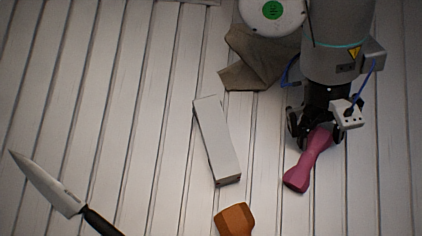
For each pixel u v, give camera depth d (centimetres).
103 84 87.6
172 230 78.0
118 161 82.2
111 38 91.2
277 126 84.7
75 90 87.2
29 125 84.6
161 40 91.1
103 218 77.1
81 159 82.4
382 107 86.1
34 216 78.8
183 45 90.7
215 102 78.1
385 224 78.6
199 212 79.1
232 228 72.4
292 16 59.7
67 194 79.2
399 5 95.5
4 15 92.9
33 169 81.2
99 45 90.6
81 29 91.9
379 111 85.9
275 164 82.1
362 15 58.4
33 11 93.3
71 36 91.3
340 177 81.4
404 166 82.2
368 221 78.7
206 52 90.2
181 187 80.6
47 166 81.9
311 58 64.7
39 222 78.5
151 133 84.1
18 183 80.8
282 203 79.7
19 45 90.5
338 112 65.6
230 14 93.3
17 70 88.6
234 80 86.5
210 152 74.9
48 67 88.8
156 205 79.5
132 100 86.5
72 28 91.9
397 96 86.9
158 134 84.1
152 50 90.3
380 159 82.6
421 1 94.4
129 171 81.6
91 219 76.5
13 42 90.7
